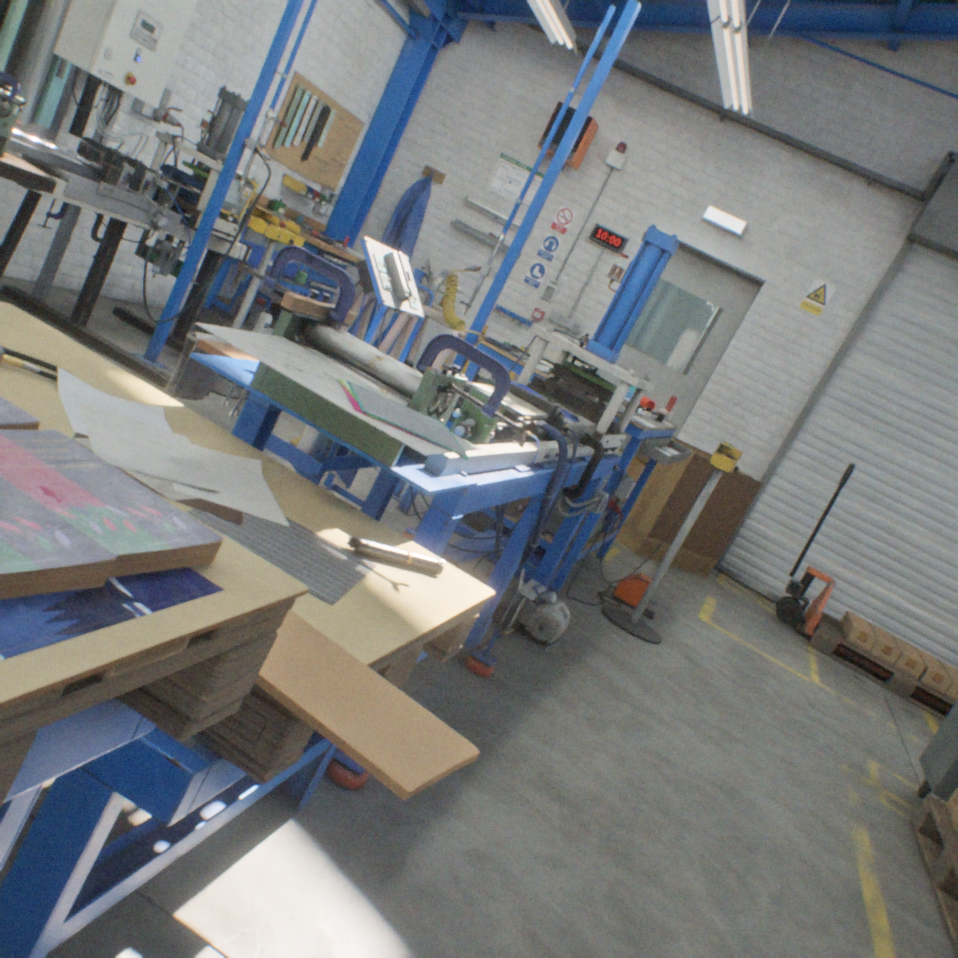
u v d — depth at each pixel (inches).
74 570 30.28
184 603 33.36
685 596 257.20
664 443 230.75
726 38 234.26
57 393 74.80
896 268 298.56
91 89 214.98
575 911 96.29
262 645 38.81
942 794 175.26
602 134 323.10
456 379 83.73
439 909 86.29
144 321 240.74
